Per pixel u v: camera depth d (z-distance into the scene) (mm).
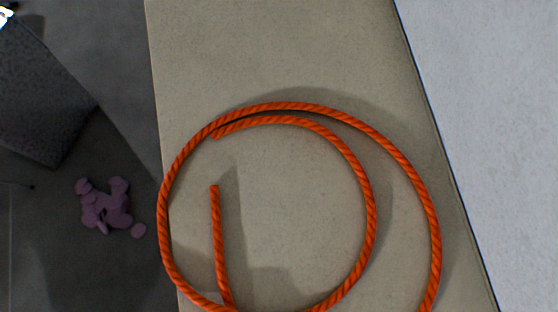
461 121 423
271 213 445
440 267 419
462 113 418
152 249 2149
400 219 444
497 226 393
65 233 2174
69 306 2061
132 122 2373
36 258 2134
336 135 467
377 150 468
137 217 2201
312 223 442
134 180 2265
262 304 416
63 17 2597
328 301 409
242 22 522
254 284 422
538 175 324
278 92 491
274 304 416
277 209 447
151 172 2279
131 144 2331
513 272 381
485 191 403
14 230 2179
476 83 384
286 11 527
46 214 2206
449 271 427
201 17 524
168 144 470
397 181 457
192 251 433
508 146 354
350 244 435
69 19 2592
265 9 528
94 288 2088
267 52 508
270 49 509
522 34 313
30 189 2249
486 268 427
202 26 520
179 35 516
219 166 462
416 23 483
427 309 406
